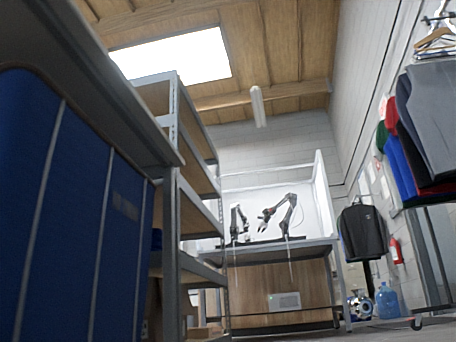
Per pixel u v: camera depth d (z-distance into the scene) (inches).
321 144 274.70
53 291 25.67
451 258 107.19
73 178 30.20
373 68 148.44
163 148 51.63
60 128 28.92
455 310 106.46
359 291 160.85
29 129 24.83
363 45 156.16
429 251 125.40
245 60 232.13
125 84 37.32
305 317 135.05
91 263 31.58
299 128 285.37
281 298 116.13
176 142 63.20
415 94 64.98
